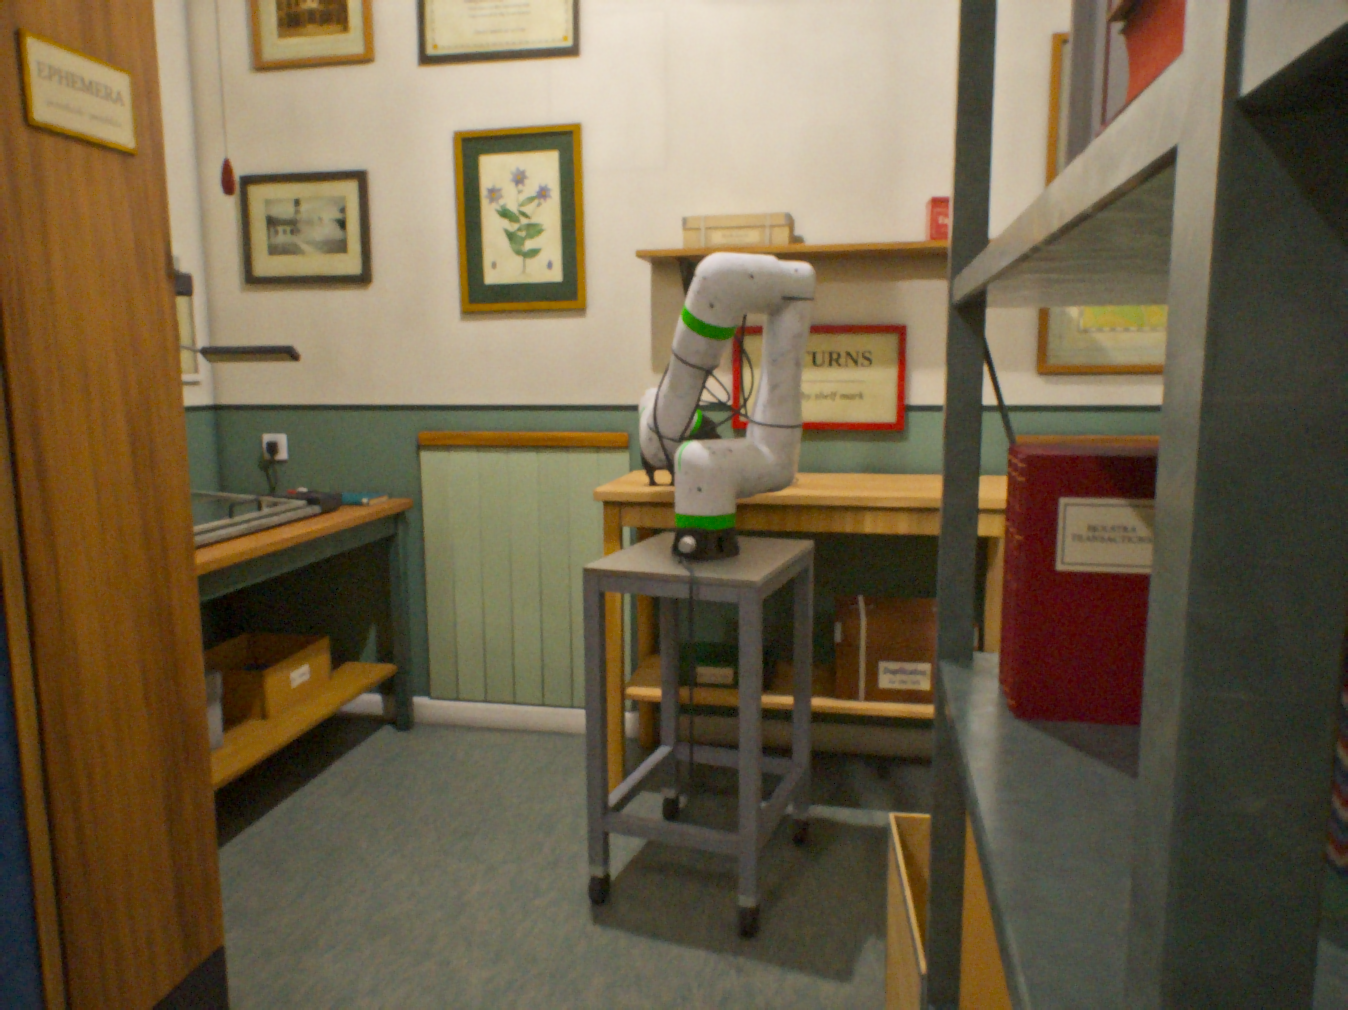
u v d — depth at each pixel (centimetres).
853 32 275.0
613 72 289.5
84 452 141.1
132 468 150.4
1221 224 22.3
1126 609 80.5
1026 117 269.2
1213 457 22.9
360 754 303.9
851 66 276.3
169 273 157.4
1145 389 272.9
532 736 317.7
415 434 317.9
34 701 132.7
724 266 202.0
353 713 334.8
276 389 325.6
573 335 303.0
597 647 209.5
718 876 229.9
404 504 311.8
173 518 159.5
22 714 130.9
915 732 297.8
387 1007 183.7
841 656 259.0
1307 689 23.2
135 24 149.0
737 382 292.9
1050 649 82.2
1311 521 22.7
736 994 186.7
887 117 276.3
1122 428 275.4
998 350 279.1
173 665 160.3
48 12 133.3
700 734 311.1
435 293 310.0
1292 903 24.0
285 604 336.1
